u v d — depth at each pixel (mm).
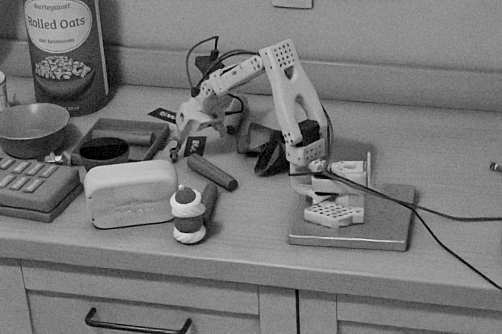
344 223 1870
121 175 1880
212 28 2282
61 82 2221
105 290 1932
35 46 2207
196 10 2273
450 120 2190
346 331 1867
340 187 1875
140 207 1905
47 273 1944
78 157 2093
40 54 2208
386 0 2177
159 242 1886
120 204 1895
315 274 1812
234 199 1986
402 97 2239
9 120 2180
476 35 2168
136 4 2296
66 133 2203
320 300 1844
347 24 2215
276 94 1850
